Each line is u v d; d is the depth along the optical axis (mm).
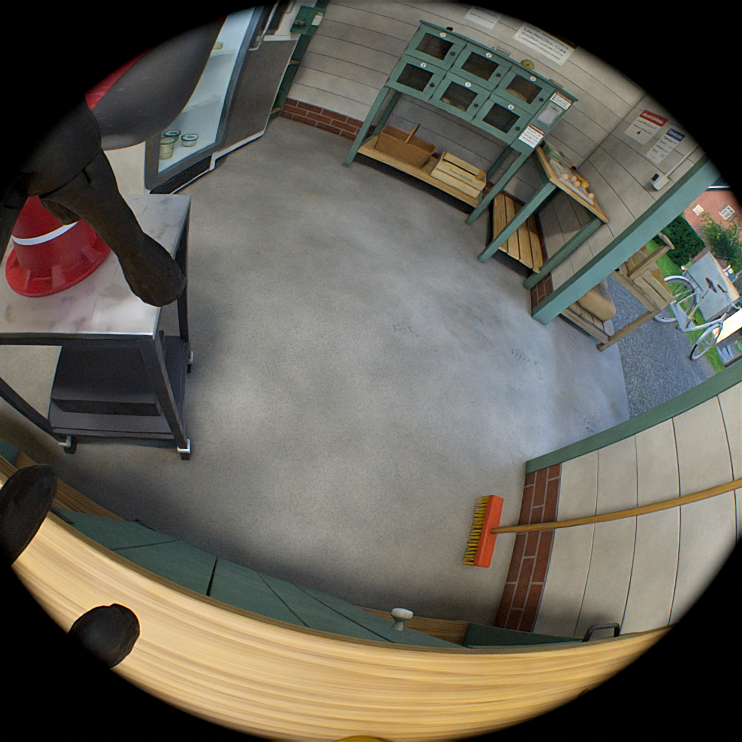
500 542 1232
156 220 494
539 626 849
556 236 2112
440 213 2269
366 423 1292
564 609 815
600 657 227
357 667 179
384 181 2244
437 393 1475
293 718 139
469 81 1424
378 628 411
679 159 1005
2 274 334
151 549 415
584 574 845
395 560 1070
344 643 188
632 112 1449
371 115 1799
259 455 1096
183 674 136
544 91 1319
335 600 702
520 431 1547
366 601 963
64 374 674
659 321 3233
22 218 259
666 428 845
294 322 1392
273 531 990
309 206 1801
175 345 938
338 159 2214
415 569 1074
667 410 864
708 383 731
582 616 734
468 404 1508
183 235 613
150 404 749
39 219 280
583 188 1638
